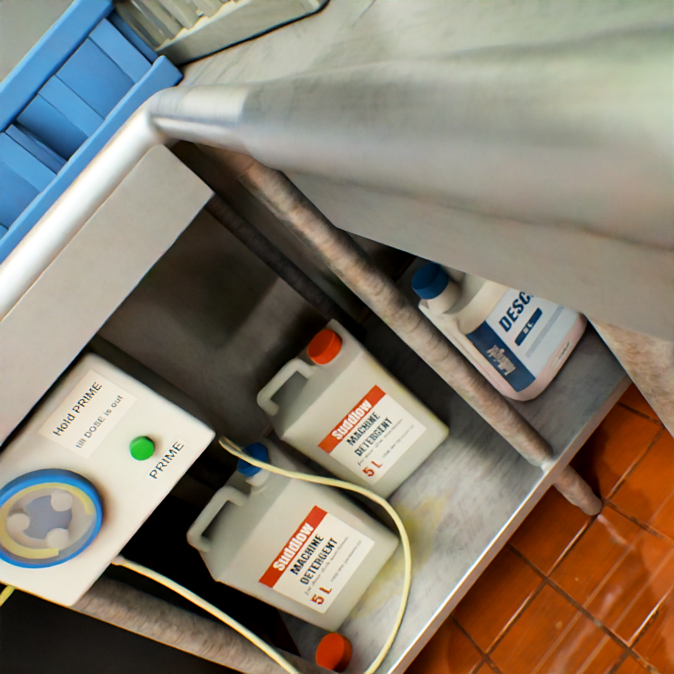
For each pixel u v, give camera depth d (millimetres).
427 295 852
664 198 97
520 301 875
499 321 864
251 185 569
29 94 508
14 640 636
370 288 653
